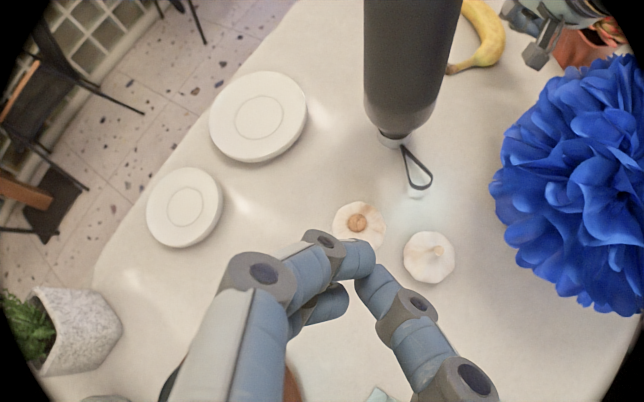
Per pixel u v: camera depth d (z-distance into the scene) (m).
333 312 0.115
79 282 1.425
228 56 1.715
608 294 0.223
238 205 0.418
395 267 0.361
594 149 0.186
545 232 0.267
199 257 0.404
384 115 0.309
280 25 0.511
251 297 0.060
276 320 0.059
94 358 0.356
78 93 1.757
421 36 0.205
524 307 0.325
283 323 0.061
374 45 0.233
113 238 0.434
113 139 1.670
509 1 0.276
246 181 0.428
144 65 1.820
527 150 0.267
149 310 0.392
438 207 0.375
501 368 0.309
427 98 0.280
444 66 0.252
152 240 0.423
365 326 0.346
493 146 0.388
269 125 0.432
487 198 0.369
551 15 0.239
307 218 0.397
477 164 0.384
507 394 0.300
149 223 0.405
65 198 1.579
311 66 0.472
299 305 0.078
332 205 0.397
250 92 0.451
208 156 0.450
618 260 0.182
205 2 1.918
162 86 1.730
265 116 0.438
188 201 0.415
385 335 0.111
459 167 0.386
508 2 0.280
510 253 0.345
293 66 0.478
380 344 0.338
